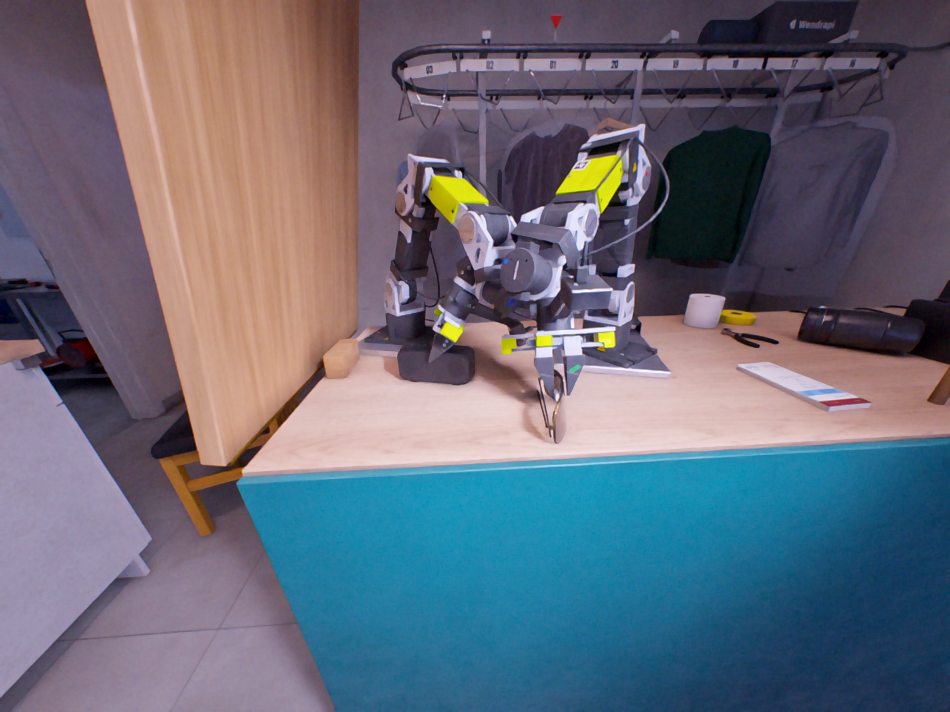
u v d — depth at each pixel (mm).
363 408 507
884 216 2029
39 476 882
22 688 881
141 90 240
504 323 567
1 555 804
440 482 386
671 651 588
